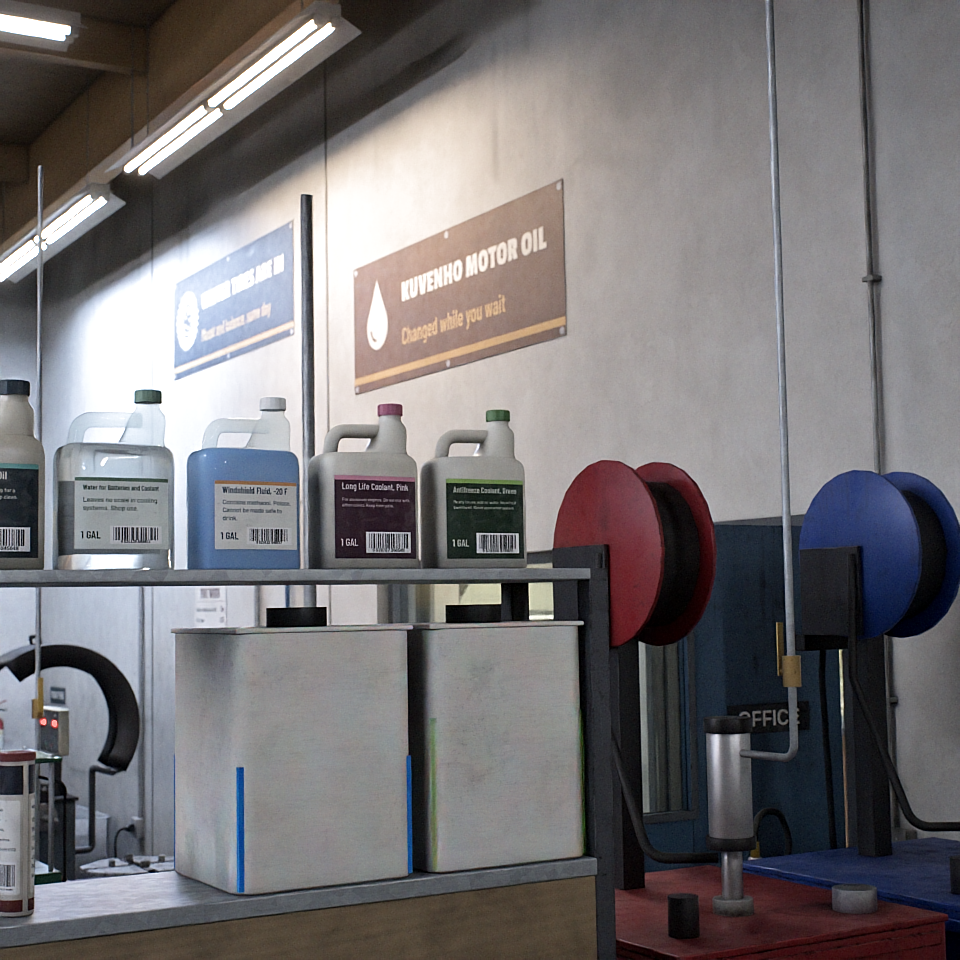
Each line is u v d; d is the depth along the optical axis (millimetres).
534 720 2694
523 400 6169
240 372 8708
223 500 2540
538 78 6137
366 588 7303
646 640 3604
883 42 4541
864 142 4553
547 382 6024
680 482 3511
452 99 6724
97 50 8253
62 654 8913
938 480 4317
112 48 8296
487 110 6468
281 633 2470
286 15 6891
